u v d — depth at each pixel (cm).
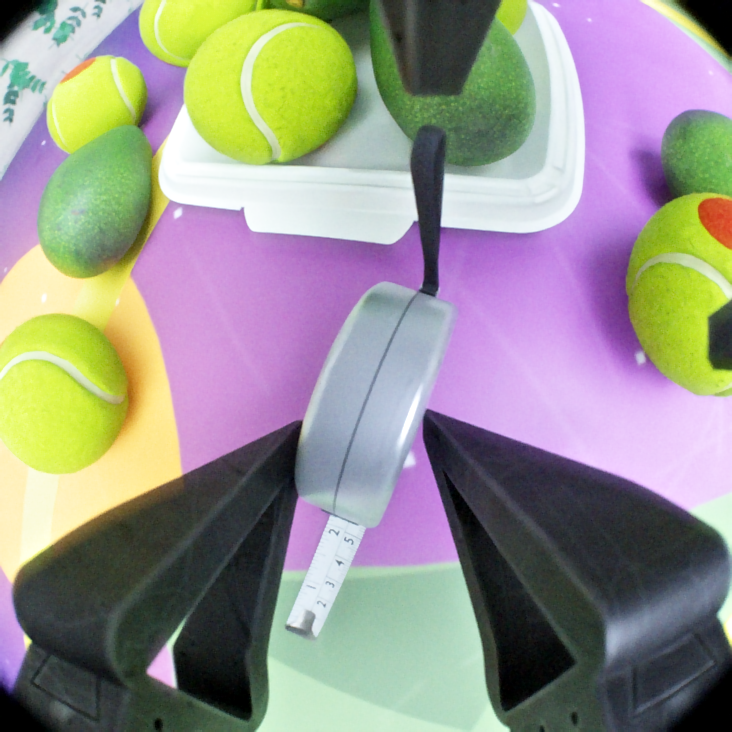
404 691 11.3
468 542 6.6
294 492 8.6
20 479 16.3
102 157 11.3
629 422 11.2
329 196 12.3
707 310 6.4
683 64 11.6
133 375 15.0
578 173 11.3
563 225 12.4
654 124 11.9
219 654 5.1
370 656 11.8
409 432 6.3
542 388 12.0
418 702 11.1
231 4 9.8
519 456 5.7
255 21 7.9
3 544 16.5
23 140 22.4
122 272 15.8
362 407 6.4
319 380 6.7
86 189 10.9
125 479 14.5
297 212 13.0
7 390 8.6
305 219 12.9
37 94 20.4
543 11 11.7
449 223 11.9
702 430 10.4
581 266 12.2
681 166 8.9
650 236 8.1
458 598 11.6
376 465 6.4
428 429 9.0
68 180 10.5
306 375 13.5
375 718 11.3
